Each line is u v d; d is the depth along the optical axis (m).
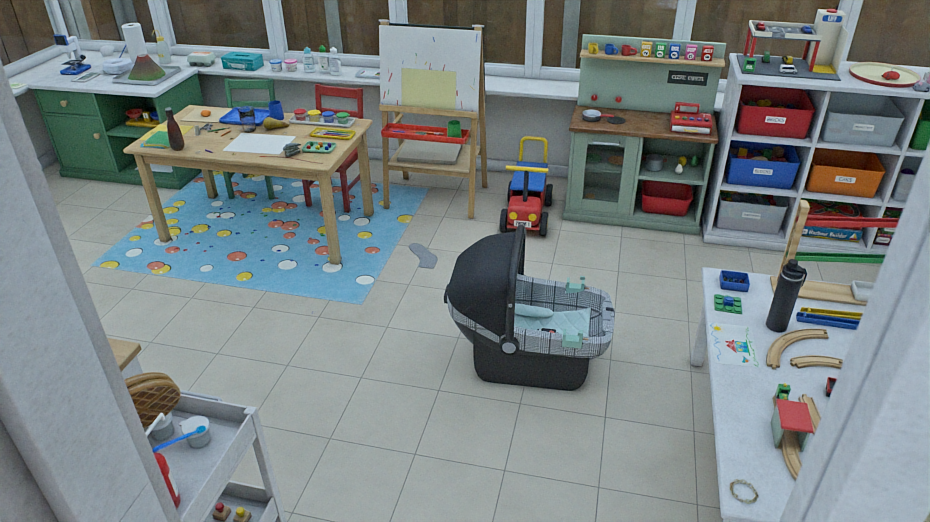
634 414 2.626
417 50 3.541
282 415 2.639
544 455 2.467
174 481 1.444
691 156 3.782
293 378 2.808
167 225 3.665
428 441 2.526
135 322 3.117
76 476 0.889
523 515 2.259
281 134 3.483
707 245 3.607
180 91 4.083
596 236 3.691
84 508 0.910
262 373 2.834
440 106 3.629
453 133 3.573
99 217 3.916
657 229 3.733
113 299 3.264
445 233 3.731
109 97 4.083
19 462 0.842
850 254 2.420
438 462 2.446
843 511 0.588
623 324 3.075
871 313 0.573
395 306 3.201
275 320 3.122
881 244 3.467
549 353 2.633
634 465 2.424
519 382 2.753
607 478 2.379
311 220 3.858
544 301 2.905
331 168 3.179
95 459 0.921
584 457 2.457
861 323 0.592
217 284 3.359
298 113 3.574
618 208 3.736
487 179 4.252
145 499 1.041
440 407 2.668
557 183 4.200
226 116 3.672
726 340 2.299
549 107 4.052
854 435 0.566
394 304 3.213
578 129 3.524
